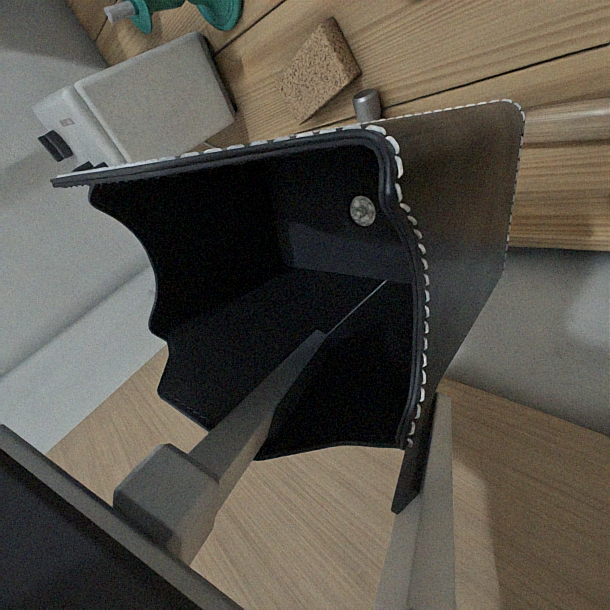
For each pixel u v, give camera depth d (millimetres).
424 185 56
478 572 168
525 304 292
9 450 55
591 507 168
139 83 429
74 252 751
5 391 641
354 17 343
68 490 52
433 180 58
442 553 58
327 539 208
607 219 285
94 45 707
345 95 410
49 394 553
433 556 57
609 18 235
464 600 163
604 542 157
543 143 313
